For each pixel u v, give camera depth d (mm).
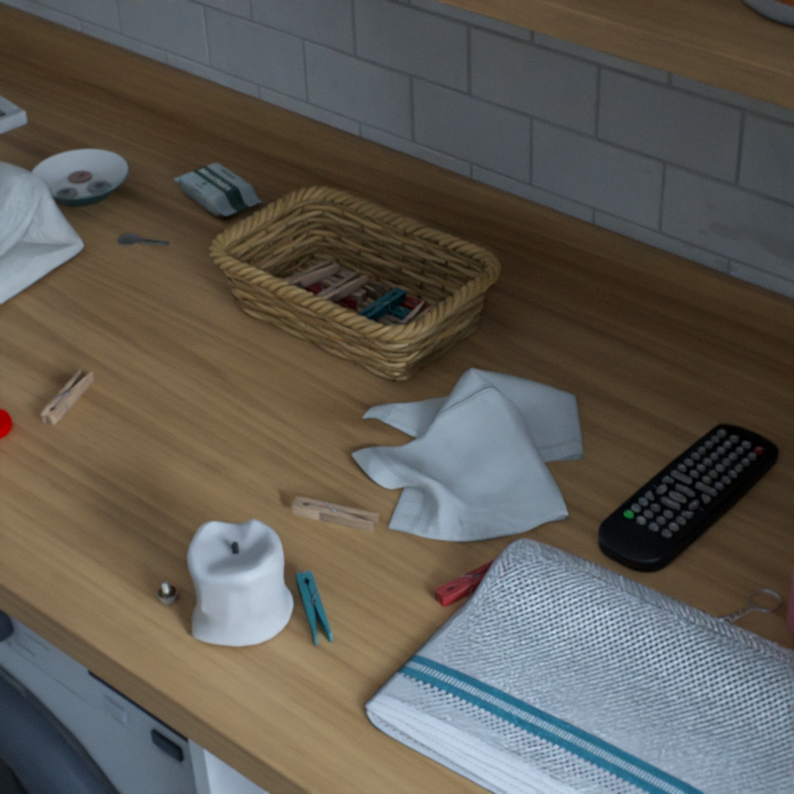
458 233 1694
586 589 1221
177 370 1519
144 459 1415
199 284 1635
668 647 1180
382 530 1330
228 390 1491
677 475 1341
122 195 1784
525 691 1170
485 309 1580
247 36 1789
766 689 1144
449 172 1675
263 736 1160
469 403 1394
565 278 1618
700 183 1476
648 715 1150
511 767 1116
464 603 1256
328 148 1765
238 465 1404
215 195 1728
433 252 1566
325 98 1754
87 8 1957
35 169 1789
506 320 1564
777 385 1465
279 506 1359
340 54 1705
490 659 1196
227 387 1495
